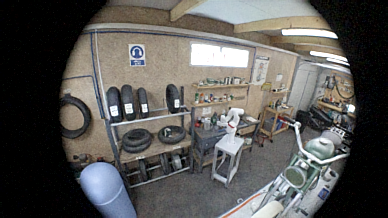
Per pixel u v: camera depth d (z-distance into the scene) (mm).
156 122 2257
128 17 1490
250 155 3093
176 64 2060
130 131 1955
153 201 1903
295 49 3485
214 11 1671
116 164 2145
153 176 2345
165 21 1737
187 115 2531
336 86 4523
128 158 1709
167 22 1755
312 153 806
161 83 2053
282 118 4270
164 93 2138
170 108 1987
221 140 2201
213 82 2347
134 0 1280
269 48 2947
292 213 1185
